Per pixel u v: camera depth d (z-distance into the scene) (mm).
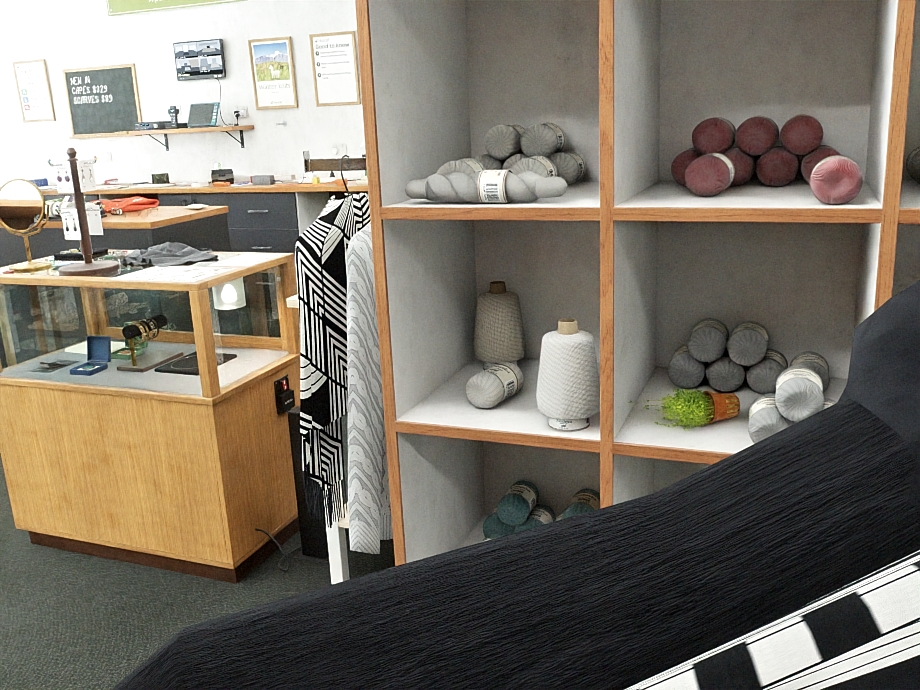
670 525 143
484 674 143
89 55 6907
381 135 1359
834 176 1144
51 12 6932
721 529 138
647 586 138
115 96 6908
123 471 2670
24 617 2523
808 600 129
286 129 6436
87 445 2698
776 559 132
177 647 164
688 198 1308
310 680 153
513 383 1521
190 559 2665
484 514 1927
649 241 1546
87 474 2733
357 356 1523
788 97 1487
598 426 1401
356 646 153
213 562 2633
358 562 2760
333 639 155
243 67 6429
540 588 145
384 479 1633
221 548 2605
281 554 2831
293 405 2830
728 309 1620
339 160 1720
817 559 130
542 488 1864
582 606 141
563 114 1636
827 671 83
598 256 1684
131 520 2715
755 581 132
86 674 2250
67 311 4679
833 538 130
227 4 6339
